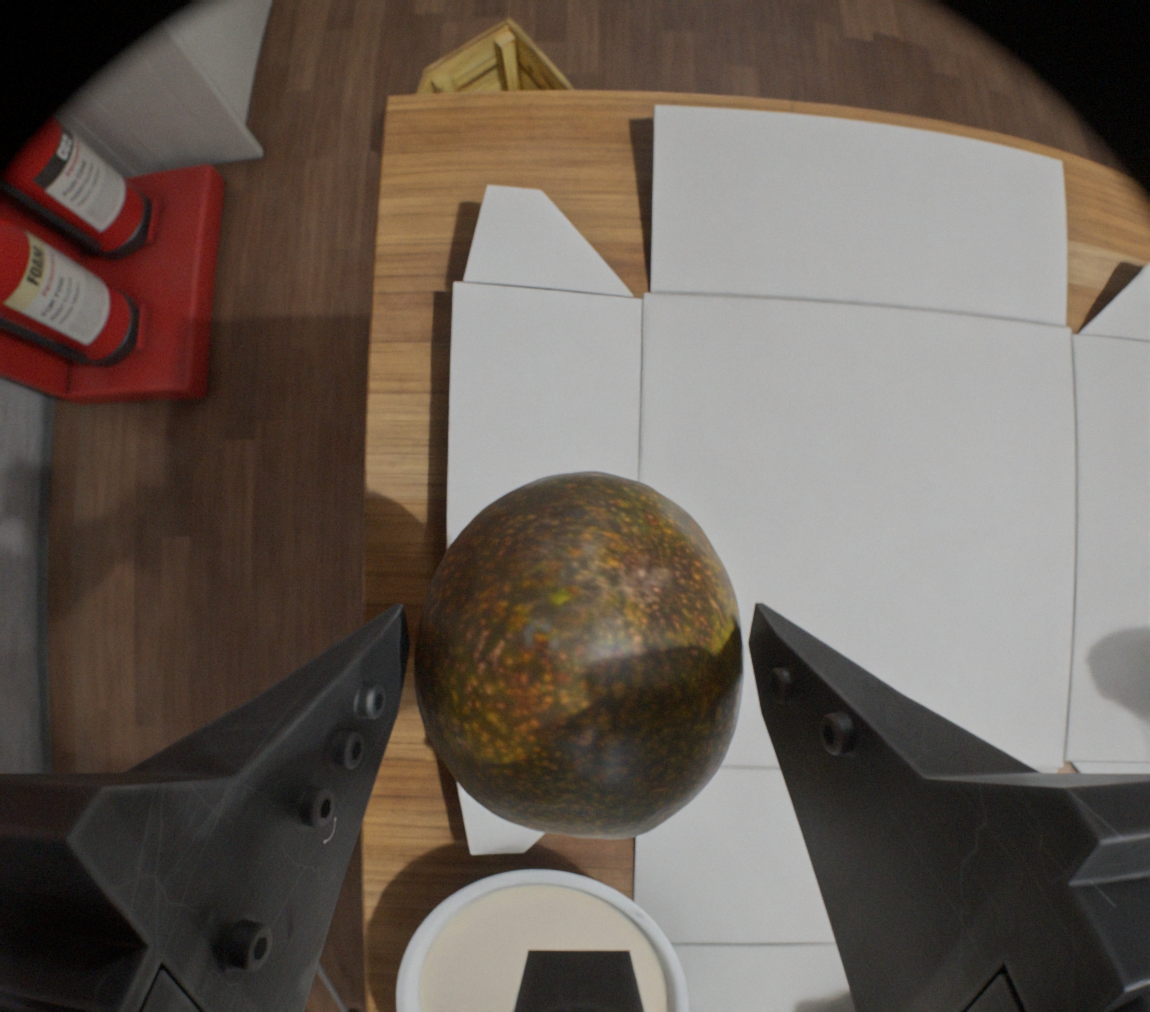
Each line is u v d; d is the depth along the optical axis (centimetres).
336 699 9.7
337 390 117.9
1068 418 25.6
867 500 26.0
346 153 116.1
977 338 25.6
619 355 25.9
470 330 24.9
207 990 6.8
